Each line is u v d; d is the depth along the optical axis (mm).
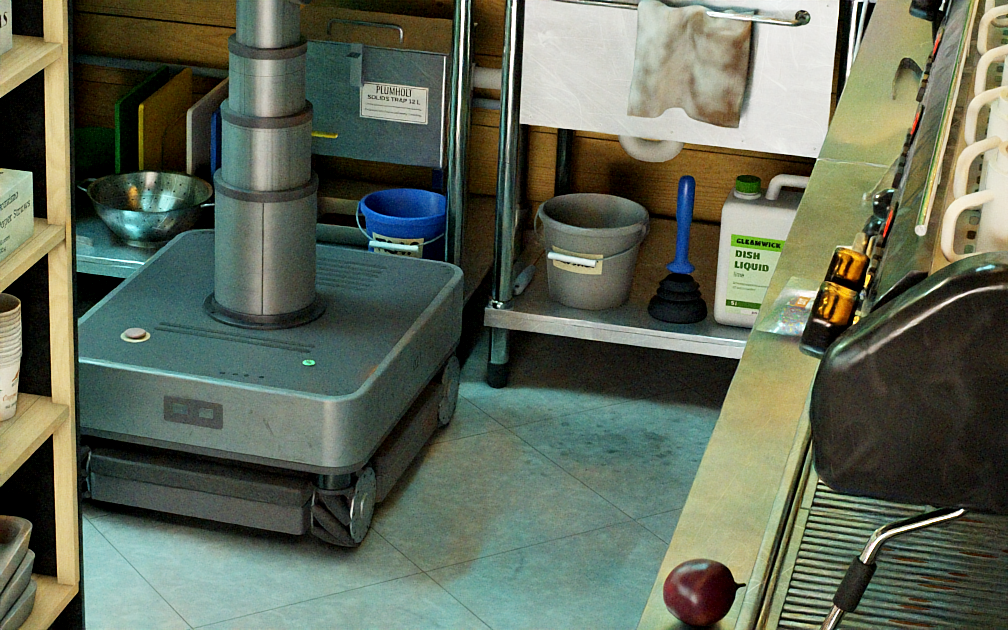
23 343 3506
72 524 3573
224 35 5128
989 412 1381
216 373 3895
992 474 1394
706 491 2295
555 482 4233
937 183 1477
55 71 3324
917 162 1646
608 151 5027
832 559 1740
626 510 4146
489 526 4070
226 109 4000
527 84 4342
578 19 4279
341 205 4916
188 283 4240
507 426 4434
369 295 4227
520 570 3933
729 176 4986
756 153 4955
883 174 3152
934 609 1677
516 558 3970
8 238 3282
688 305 4503
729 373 4700
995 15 1831
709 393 4609
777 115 4258
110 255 4684
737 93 4189
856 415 1400
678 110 4296
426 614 3787
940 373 1380
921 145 1682
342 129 4661
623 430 4441
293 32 3956
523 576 3915
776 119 4261
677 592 2034
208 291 4211
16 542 3442
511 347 4769
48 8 3294
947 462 1397
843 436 1406
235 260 4052
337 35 4638
